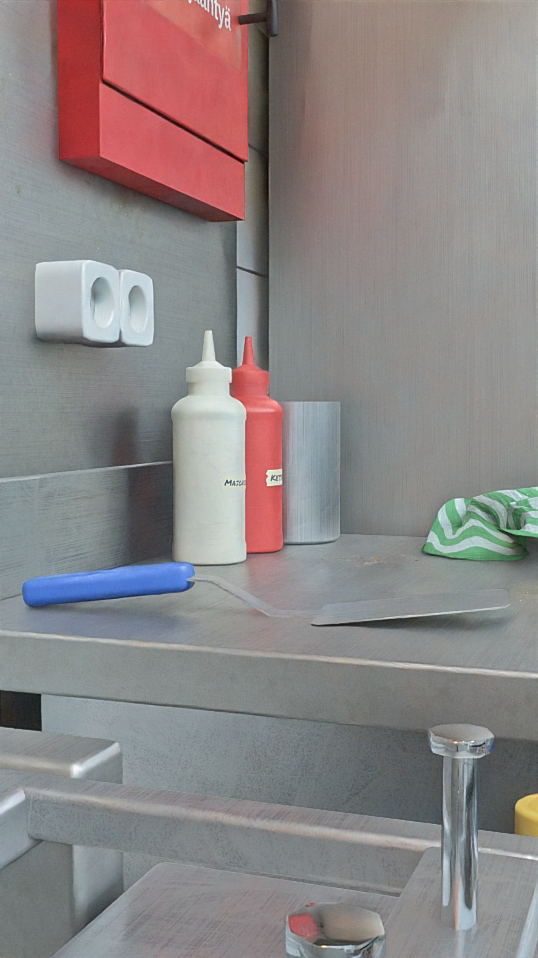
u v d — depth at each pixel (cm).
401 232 127.1
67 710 76.5
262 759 71.7
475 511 111.3
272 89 131.4
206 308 122.8
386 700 63.3
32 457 90.0
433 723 62.5
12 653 71.6
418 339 127.1
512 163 122.5
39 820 41.2
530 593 86.5
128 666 68.8
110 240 101.7
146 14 98.0
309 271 131.1
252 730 71.9
